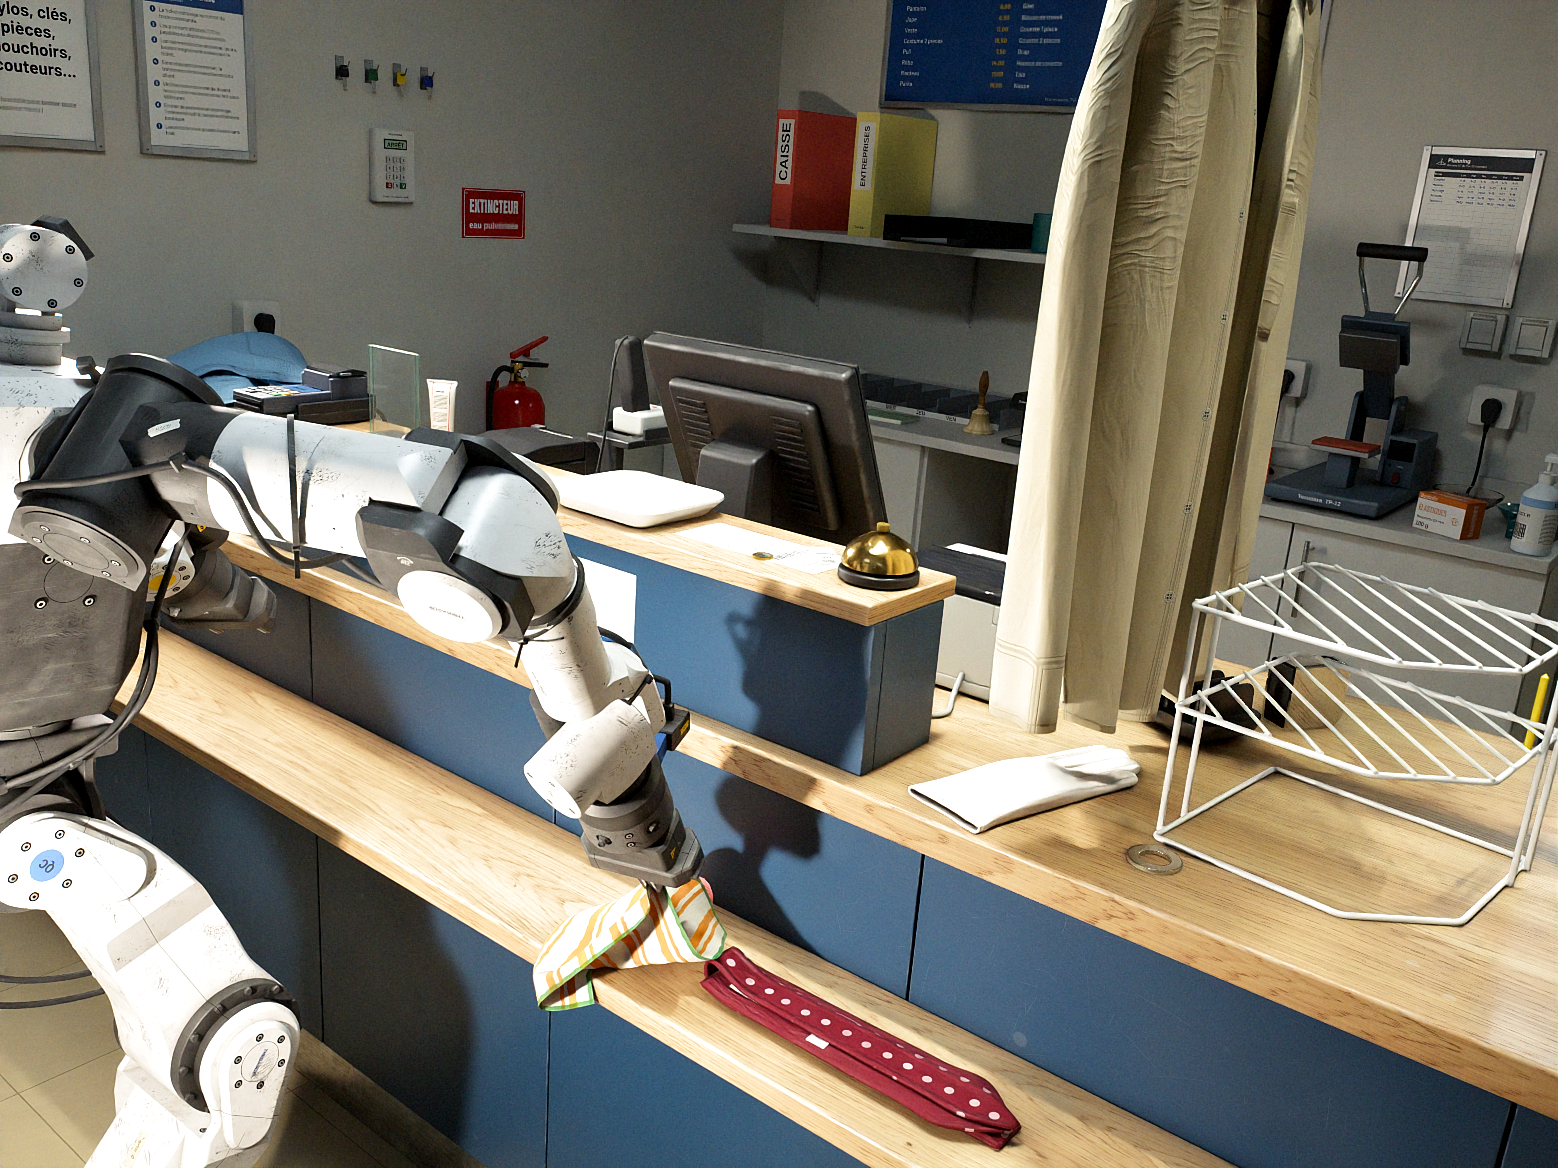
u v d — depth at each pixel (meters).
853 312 4.056
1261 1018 1.128
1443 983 1.062
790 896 1.448
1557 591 2.730
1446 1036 1.004
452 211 3.262
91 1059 2.246
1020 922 1.265
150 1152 1.397
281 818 2.118
